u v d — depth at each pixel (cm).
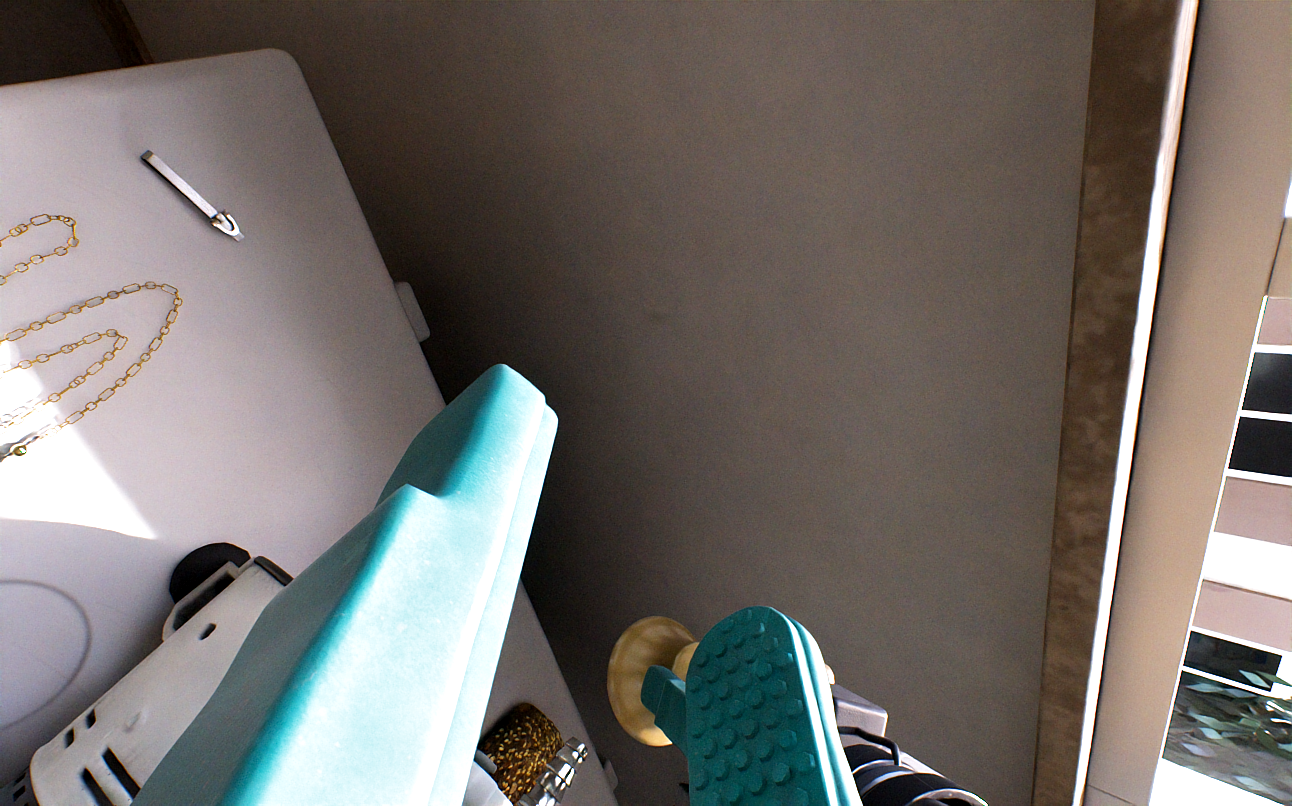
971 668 51.4
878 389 43.9
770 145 40.0
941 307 38.3
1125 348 28.1
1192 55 33.6
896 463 46.0
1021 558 43.5
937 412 42.0
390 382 46.1
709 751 10.1
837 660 61.9
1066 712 40.1
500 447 7.3
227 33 74.9
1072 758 41.7
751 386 51.1
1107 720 57.7
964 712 54.5
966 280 36.7
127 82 33.0
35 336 31.4
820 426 48.7
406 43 56.4
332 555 5.8
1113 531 34.5
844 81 35.4
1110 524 32.6
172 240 35.2
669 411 59.0
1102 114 24.6
